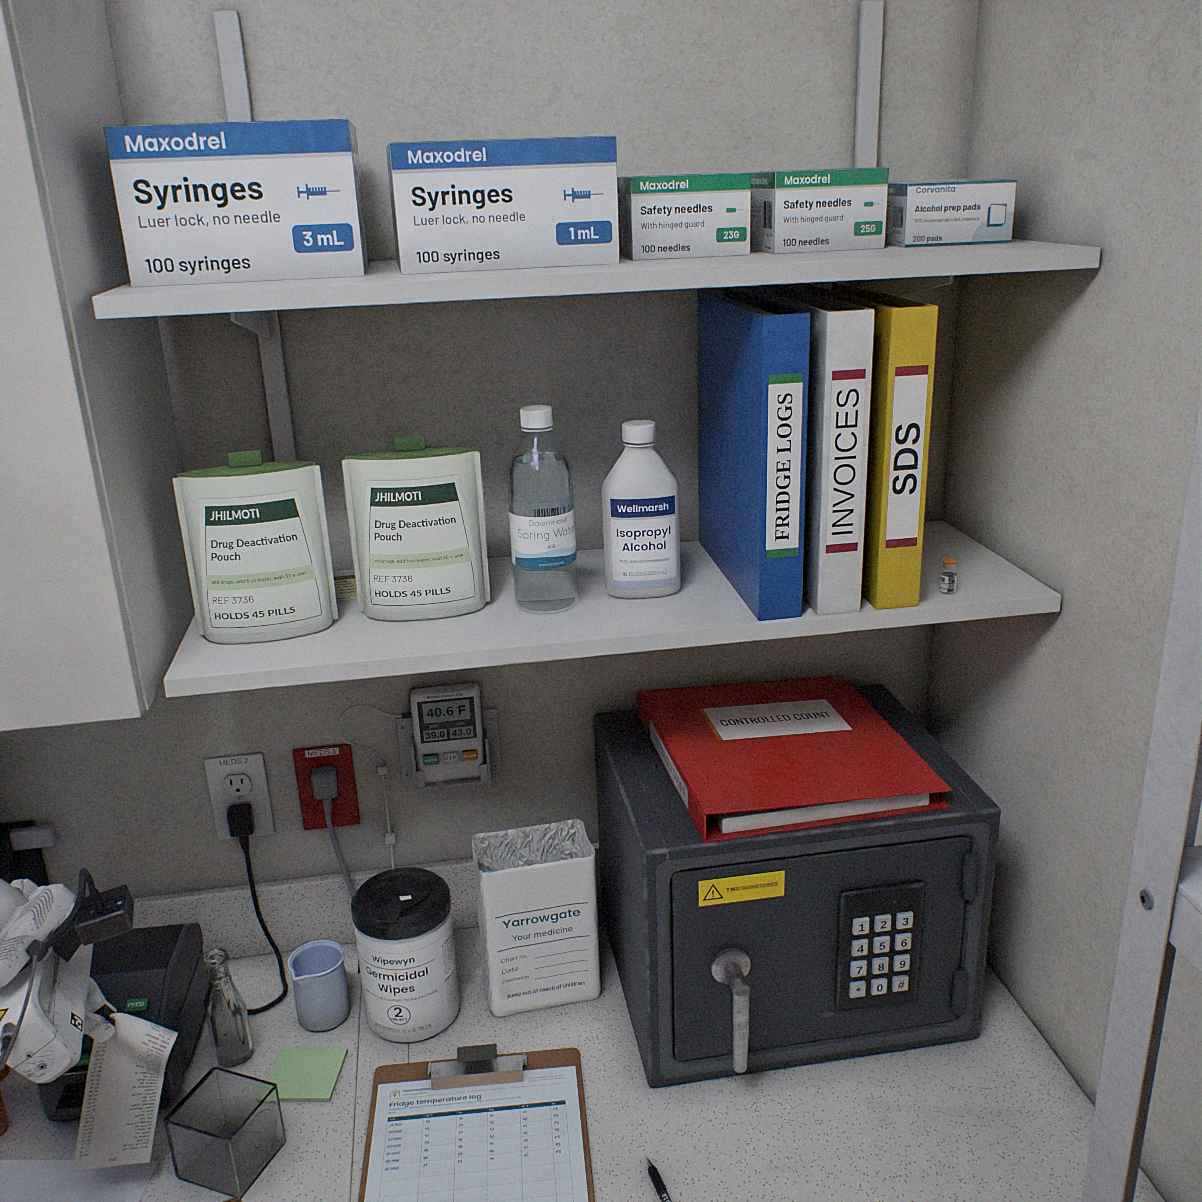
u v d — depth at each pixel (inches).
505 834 53.65
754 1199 43.35
